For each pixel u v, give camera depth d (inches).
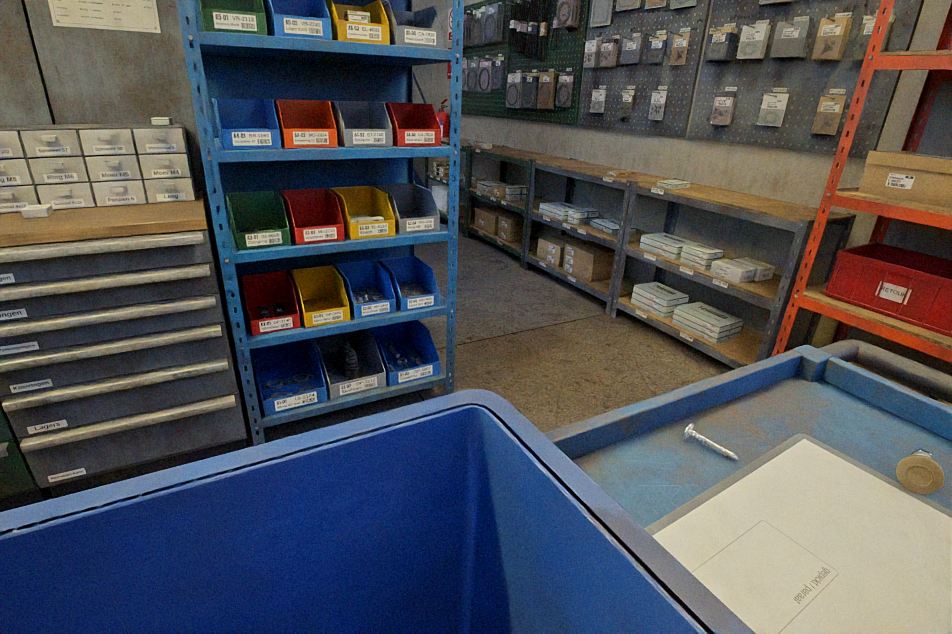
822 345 86.03
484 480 6.98
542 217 130.33
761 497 13.11
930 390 18.53
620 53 114.34
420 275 75.48
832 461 14.54
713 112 94.33
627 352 97.06
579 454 14.56
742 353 88.10
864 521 12.38
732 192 93.95
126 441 56.37
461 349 95.72
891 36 69.03
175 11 57.08
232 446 64.69
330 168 72.09
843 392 18.51
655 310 102.69
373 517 6.55
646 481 13.78
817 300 67.41
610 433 14.90
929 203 56.52
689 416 16.76
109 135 52.31
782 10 81.55
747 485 13.52
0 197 49.83
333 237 59.72
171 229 50.40
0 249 44.23
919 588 10.59
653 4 103.10
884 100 71.25
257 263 72.36
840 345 20.41
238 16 47.12
